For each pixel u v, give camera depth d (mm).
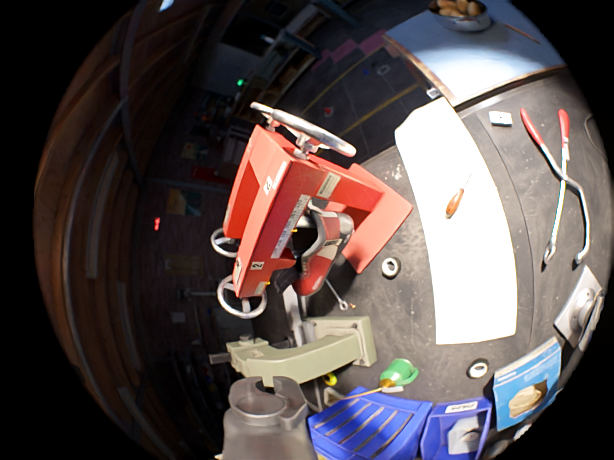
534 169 188
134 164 1809
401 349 404
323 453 159
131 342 1186
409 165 459
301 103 2631
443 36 289
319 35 2687
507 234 251
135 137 1566
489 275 273
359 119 1631
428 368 326
